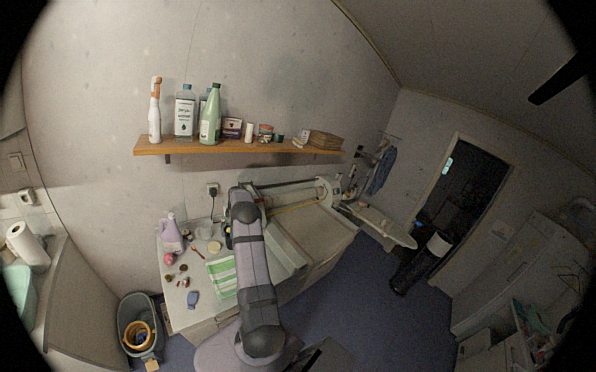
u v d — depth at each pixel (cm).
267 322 26.8
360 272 187.8
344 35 92.7
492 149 118.1
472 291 122.7
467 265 143.5
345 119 144.3
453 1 35.5
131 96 43.4
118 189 54.1
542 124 57.5
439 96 154.8
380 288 168.6
